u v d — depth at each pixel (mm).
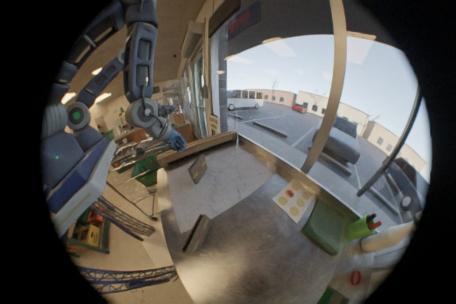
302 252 128
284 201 293
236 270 116
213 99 958
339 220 158
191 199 298
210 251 159
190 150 495
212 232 210
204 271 106
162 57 1239
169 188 323
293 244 159
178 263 108
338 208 197
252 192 338
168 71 2416
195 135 2506
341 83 127
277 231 206
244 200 310
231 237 200
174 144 305
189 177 387
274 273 98
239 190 344
